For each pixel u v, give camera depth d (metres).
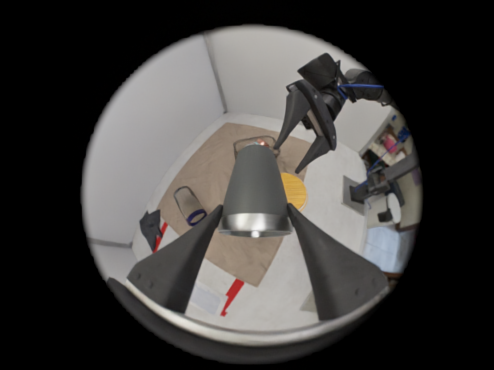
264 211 0.081
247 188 0.094
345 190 0.356
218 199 0.403
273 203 0.088
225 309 0.235
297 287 0.254
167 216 0.393
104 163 0.143
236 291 0.267
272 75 0.330
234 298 0.255
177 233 0.361
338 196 0.361
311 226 0.060
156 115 0.287
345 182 0.370
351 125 0.346
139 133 0.258
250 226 0.075
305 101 0.099
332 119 0.122
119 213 0.265
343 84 0.072
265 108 0.560
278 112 0.548
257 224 0.075
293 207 0.087
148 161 0.369
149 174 0.402
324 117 0.114
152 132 0.319
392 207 0.394
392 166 0.136
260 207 0.083
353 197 0.334
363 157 0.991
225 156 0.487
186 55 0.158
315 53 0.127
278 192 0.098
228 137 0.545
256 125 0.573
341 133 0.431
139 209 0.391
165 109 0.310
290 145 0.482
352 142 0.423
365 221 0.301
